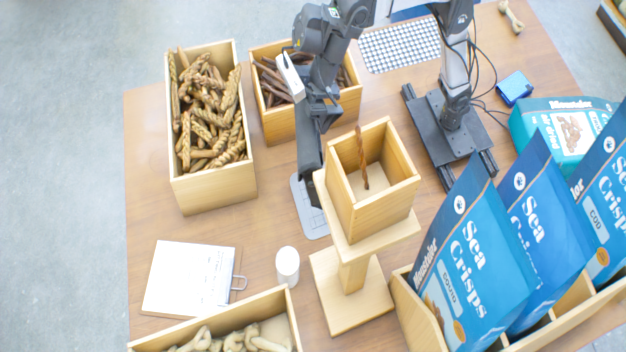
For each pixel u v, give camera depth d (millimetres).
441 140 1193
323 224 1113
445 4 876
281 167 1196
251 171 1063
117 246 1872
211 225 1114
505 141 1239
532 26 1466
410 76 1350
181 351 893
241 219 1122
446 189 1151
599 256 819
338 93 913
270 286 1040
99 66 2358
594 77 2354
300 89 826
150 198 1150
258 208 1137
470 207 685
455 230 721
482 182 657
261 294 906
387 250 1084
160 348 908
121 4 2592
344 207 704
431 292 838
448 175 1155
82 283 1792
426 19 1467
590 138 1131
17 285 1777
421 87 1330
